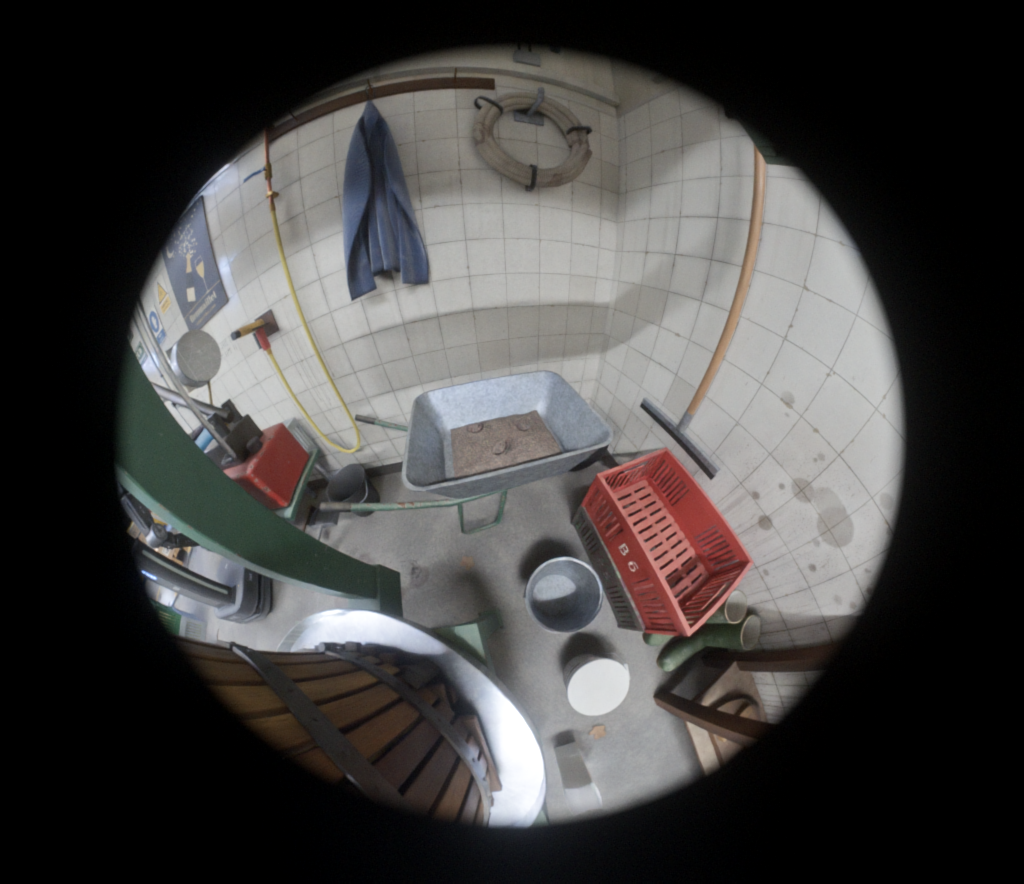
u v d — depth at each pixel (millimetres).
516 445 842
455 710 192
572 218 545
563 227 573
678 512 681
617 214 531
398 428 952
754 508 362
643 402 780
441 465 864
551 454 820
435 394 945
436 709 155
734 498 443
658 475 791
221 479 111
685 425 588
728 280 298
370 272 480
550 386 1041
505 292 741
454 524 1024
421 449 750
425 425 880
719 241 253
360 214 304
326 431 909
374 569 439
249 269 252
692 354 534
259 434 212
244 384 522
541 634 615
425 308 700
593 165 356
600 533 712
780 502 271
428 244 527
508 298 763
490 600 738
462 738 107
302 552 231
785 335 201
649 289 605
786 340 203
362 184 236
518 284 728
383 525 1000
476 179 381
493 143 249
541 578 785
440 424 1003
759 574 292
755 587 291
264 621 383
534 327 886
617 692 297
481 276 671
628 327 805
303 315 492
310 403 771
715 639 303
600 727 250
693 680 286
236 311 315
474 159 316
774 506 290
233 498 125
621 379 968
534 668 503
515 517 1048
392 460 1207
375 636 304
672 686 305
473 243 568
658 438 802
